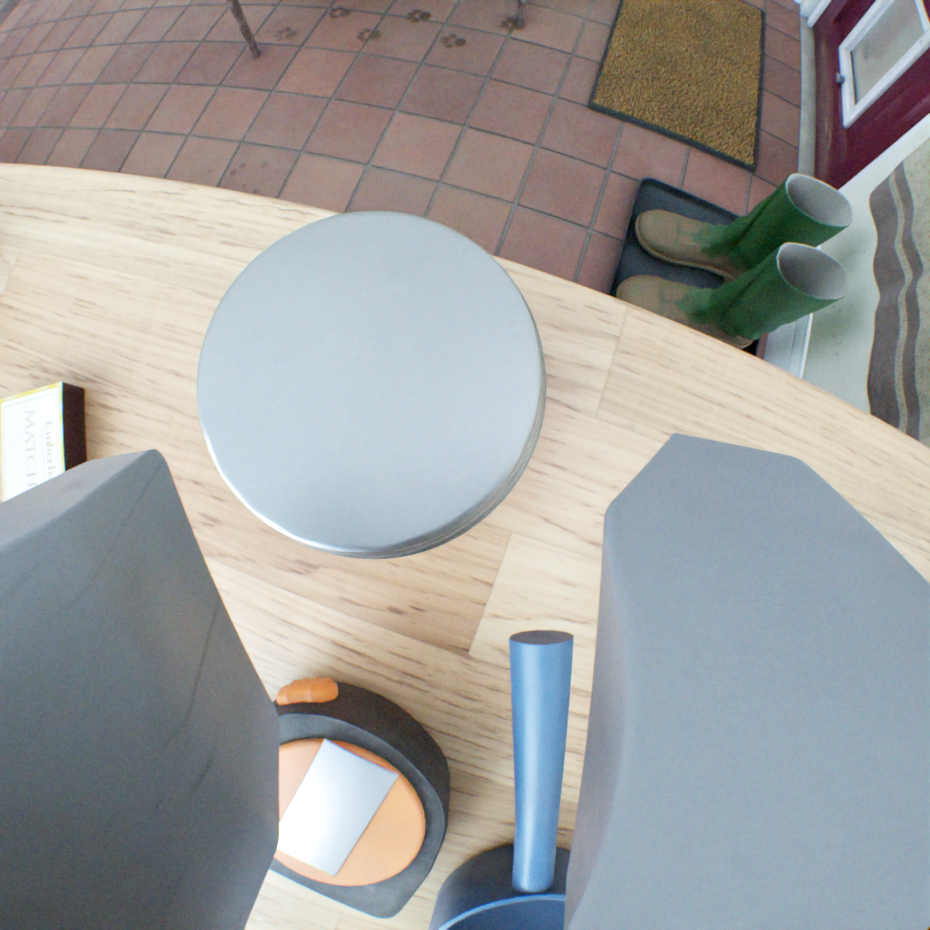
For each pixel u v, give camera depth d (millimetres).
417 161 1116
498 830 177
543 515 183
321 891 142
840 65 973
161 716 60
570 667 144
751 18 1127
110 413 186
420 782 144
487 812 178
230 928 66
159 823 57
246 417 125
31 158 1137
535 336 126
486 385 125
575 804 177
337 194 1114
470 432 125
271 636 181
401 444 125
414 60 1131
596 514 182
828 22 1016
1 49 1174
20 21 1181
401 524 124
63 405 171
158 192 190
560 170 1112
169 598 69
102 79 1147
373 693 173
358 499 124
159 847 56
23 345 188
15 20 1183
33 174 192
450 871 176
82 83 1148
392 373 125
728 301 910
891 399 524
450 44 1133
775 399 184
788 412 183
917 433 470
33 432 170
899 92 722
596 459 183
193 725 66
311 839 139
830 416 183
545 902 172
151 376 186
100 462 67
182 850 60
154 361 186
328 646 181
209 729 71
